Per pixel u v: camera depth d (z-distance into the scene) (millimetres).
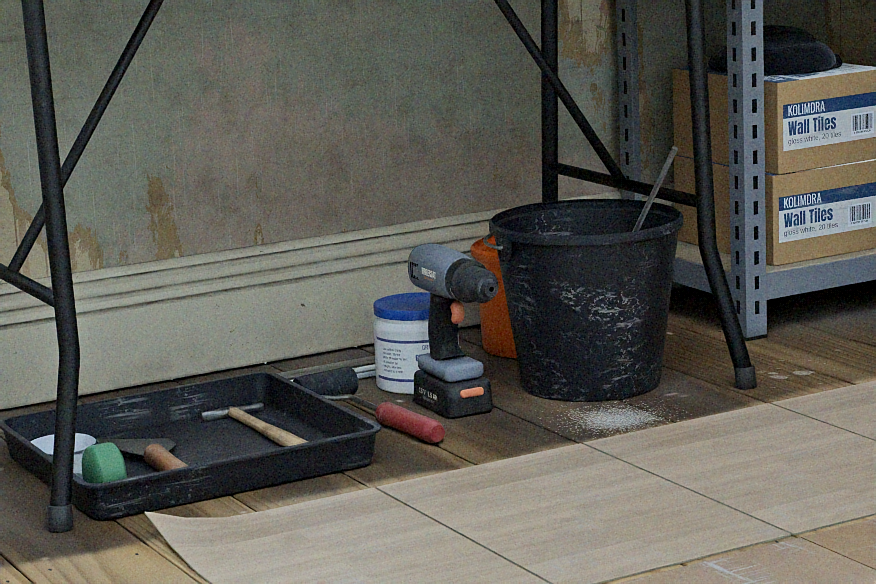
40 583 2468
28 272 3172
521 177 3551
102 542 2593
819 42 3455
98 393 3247
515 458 2831
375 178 3421
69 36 3140
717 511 2591
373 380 3247
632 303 3041
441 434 2912
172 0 3206
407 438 2951
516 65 3509
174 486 2698
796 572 2382
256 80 3294
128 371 3251
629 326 3051
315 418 2988
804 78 3370
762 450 2816
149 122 3222
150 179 3239
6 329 3149
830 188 3433
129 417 3031
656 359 3112
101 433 3011
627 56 3537
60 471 2632
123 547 2573
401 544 2529
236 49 3269
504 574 2418
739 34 3267
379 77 3393
